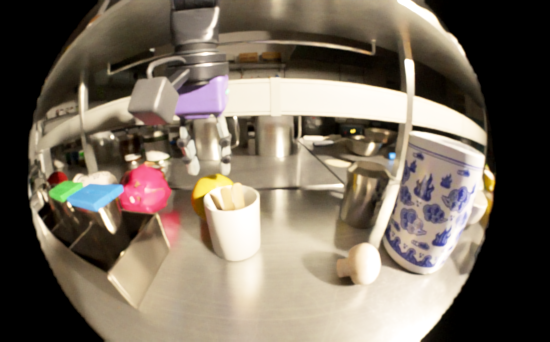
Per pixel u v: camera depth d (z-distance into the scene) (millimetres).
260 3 241
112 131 4075
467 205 82
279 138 607
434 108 325
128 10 155
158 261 167
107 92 3595
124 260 112
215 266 180
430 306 72
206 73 135
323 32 360
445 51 185
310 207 301
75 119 348
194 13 113
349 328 97
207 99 157
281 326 111
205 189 236
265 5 249
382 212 265
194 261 185
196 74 131
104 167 568
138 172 248
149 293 130
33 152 733
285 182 412
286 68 2858
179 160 623
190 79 135
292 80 330
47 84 147
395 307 100
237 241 177
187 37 119
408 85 311
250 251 191
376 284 136
